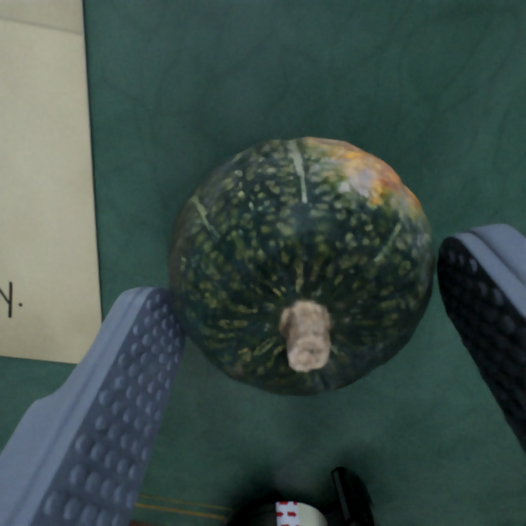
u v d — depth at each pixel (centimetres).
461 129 9.3
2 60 8.2
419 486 16.4
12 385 12.9
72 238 10.2
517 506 17.4
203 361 12.6
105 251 10.6
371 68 8.6
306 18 8.1
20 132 8.9
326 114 9.0
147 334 7.4
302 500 16.7
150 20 8.0
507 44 8.4
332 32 8.2
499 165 9.7
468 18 8.2
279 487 16.2
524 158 9.7
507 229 5.7
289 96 8.8
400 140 9.4
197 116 9.0
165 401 7.6
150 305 7.6
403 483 16.3
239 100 8.8
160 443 14.6
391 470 15.8
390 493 16.6
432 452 15.3
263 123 9.1
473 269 5.5
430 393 13.7
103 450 5.4
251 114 9.0
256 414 13.9
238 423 14.2
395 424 14.4
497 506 17.4
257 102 8.9
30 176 9.4
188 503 16.5
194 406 13.7
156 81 8.6
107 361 6.1
